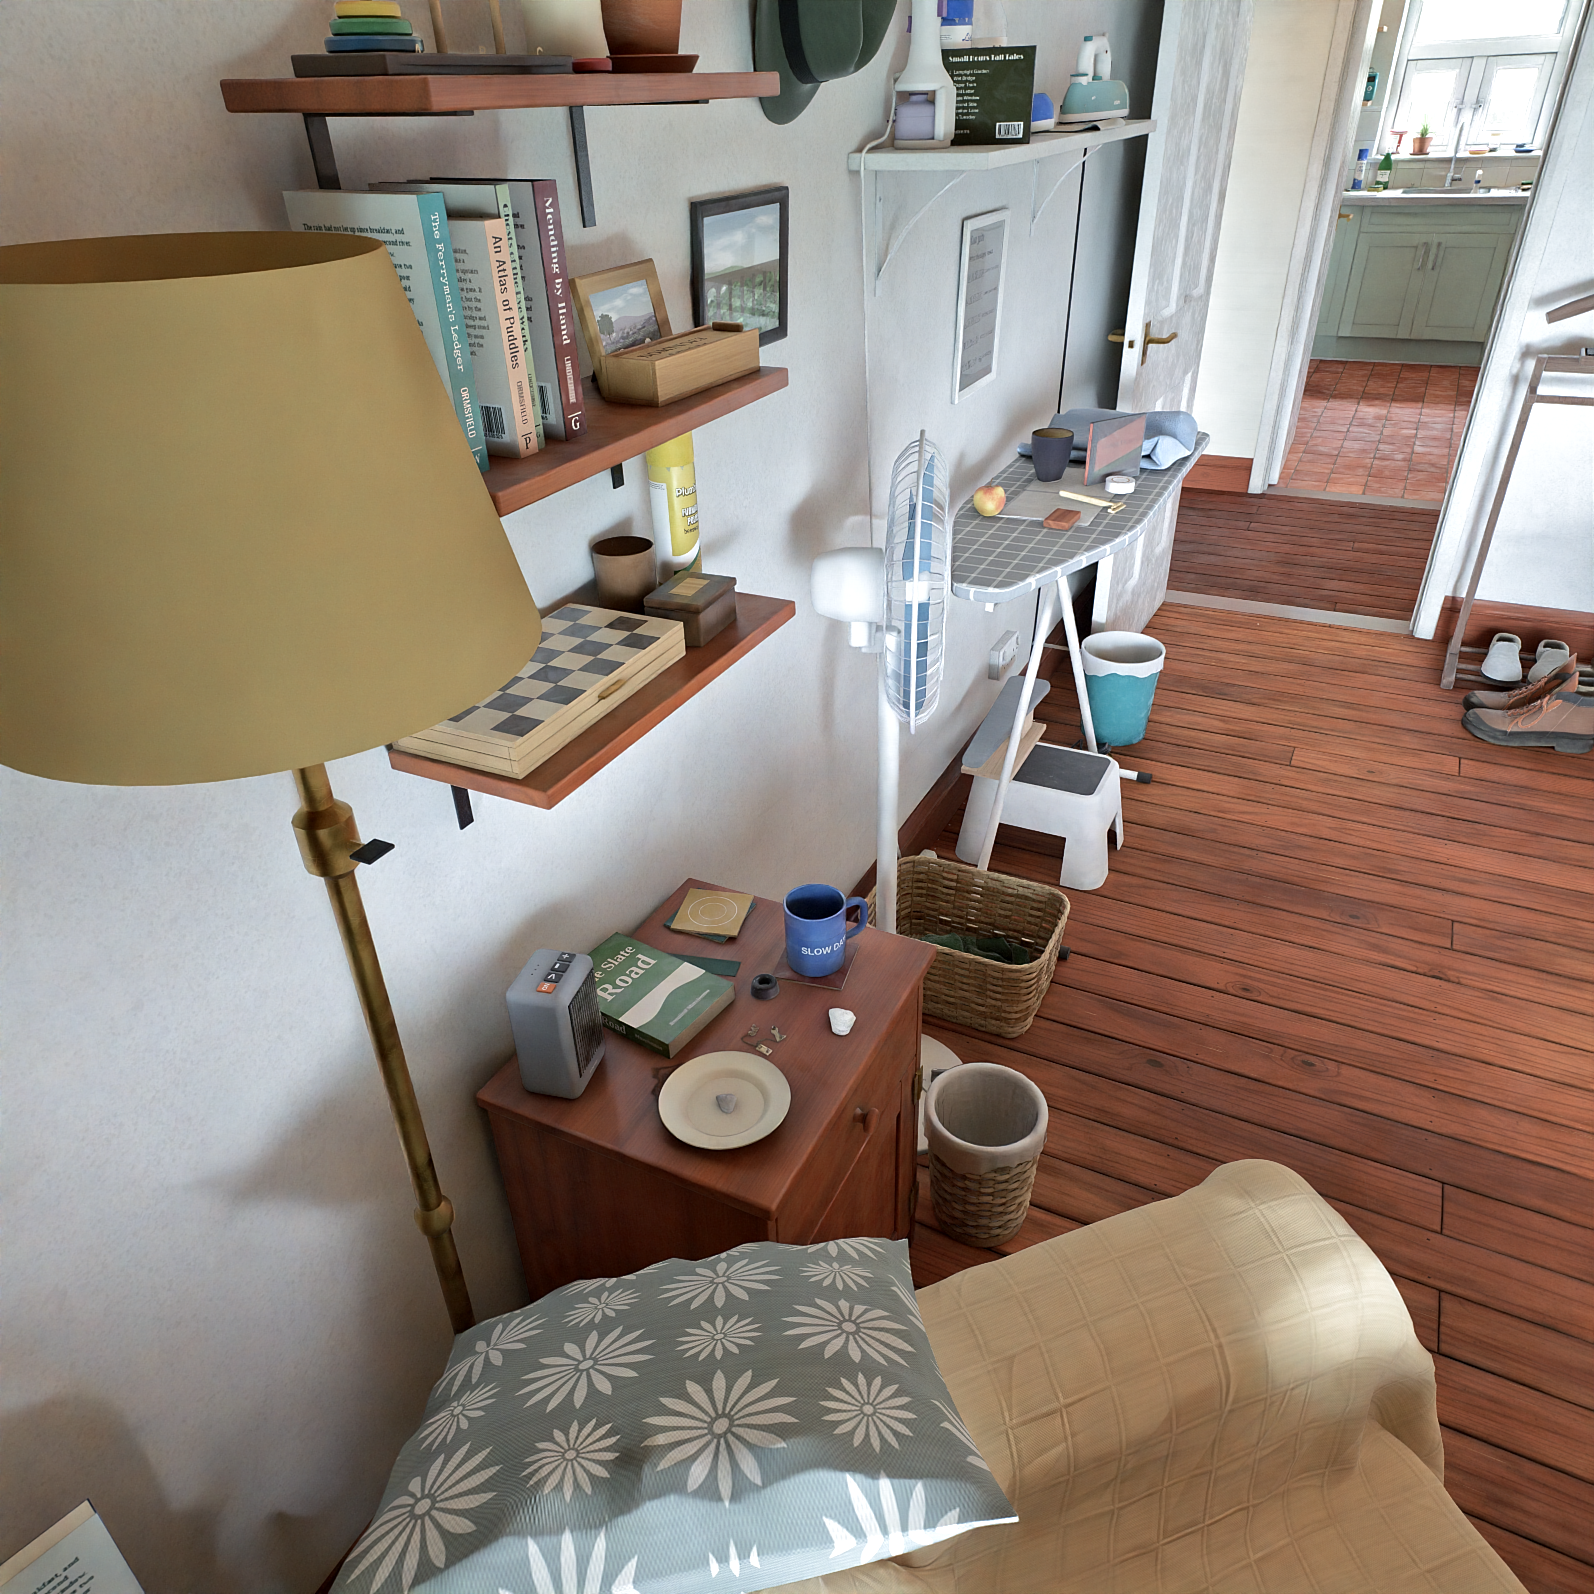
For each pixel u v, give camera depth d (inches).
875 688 91.89
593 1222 55.49
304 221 35.22
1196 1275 44.06
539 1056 51.90
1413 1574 41.37
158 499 23.29
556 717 43.27
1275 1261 44.44
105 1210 38.60
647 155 52.22
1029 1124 72.79
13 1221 35.81
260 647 24.61
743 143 58.90
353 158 38.56
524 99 33.36
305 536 24.55
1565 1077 85.28
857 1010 57.97
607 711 46.32
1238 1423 42.10
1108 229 125.22
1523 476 138.08
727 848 74.18
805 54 57.68
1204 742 128.94
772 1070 53.68
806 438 71.96
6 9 29.02
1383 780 121.07
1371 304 283.07
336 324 24.50
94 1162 37.83
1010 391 106.77
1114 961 97.40
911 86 68.11
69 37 30.36
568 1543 28.83
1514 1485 61.28
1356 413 248.53
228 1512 46.82
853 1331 34.75
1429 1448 47.22
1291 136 178.59
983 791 106.91
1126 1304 43.01
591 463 39.54
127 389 22.63
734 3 55.77
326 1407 50.73
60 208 30.94
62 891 34.85
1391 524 188.34
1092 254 121.69
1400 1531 42.52
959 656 110.11
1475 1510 60.27
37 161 30.25
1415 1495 43.58
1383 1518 42.90
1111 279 130.99
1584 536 138.31
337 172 36.88
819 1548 28.49
